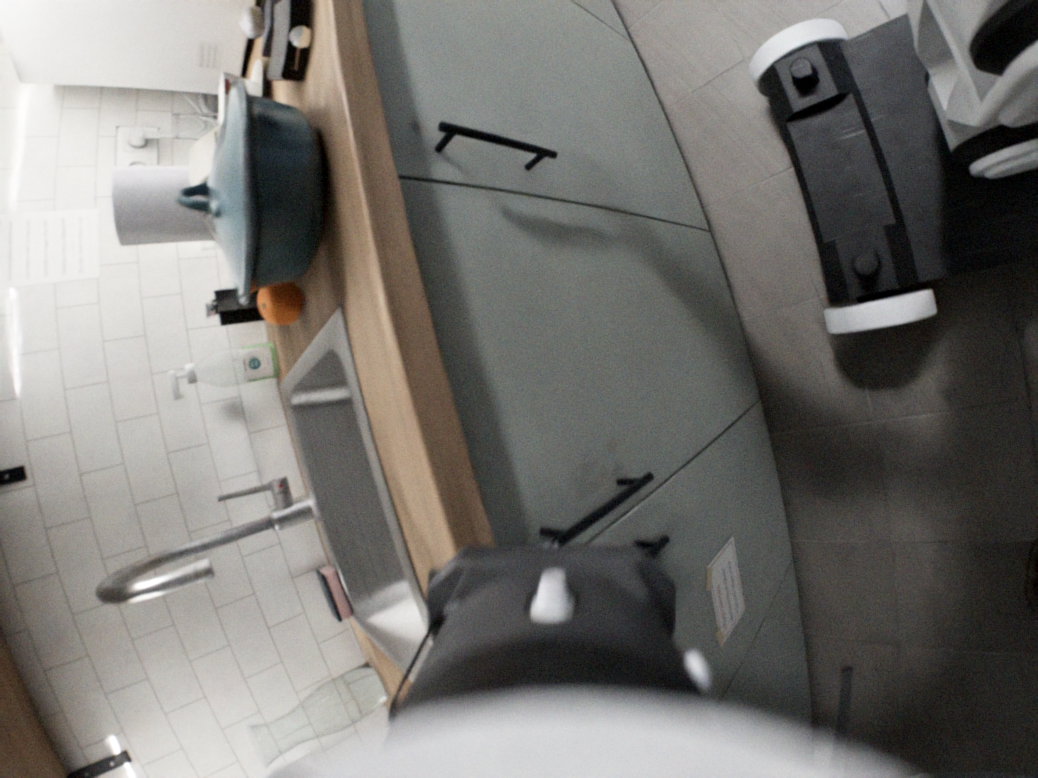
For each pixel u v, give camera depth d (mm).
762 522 716
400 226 312
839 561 820
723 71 821
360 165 298
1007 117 205
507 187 436
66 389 497
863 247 557
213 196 315
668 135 833
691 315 673
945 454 638
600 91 661
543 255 450
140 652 479
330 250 368
